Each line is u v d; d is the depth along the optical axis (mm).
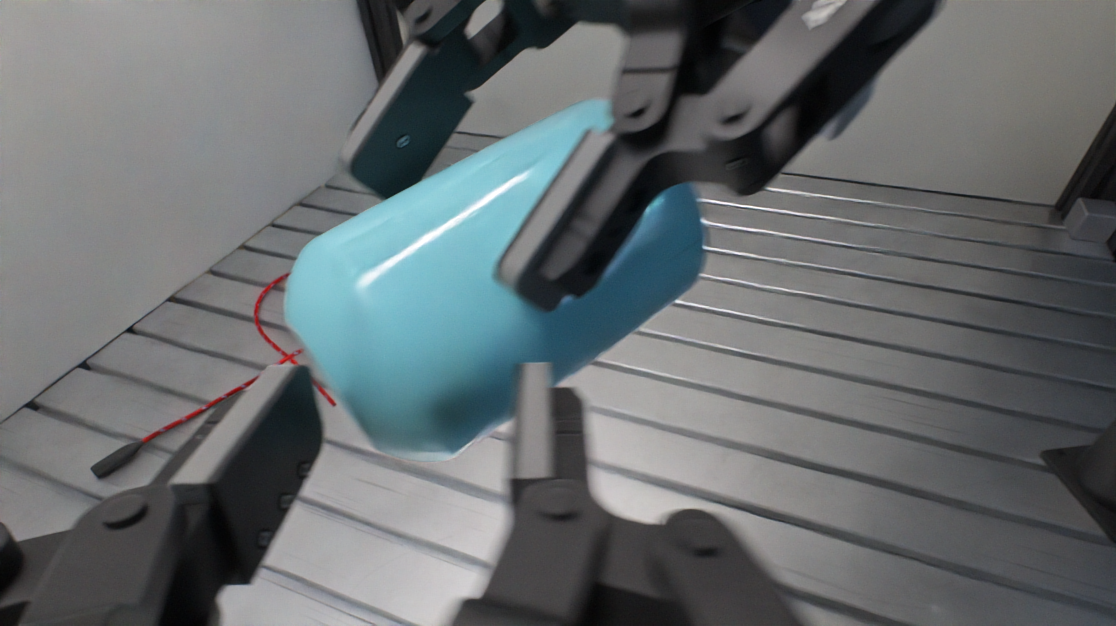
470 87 166
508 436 525
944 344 583
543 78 893
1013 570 414
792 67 105
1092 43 643
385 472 498
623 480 482
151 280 668
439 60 151
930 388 541
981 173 765
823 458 490
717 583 70
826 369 566
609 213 119
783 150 122
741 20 178
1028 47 664
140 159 629
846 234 732
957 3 661
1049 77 675
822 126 123
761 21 181
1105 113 679
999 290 640
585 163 119
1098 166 681
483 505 470
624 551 80
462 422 136
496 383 137
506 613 61
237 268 733
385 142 150
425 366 125
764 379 558
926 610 397
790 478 477
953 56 694
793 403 535
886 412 523
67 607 66
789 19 107
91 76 569
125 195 622
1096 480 440
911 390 546
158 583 72
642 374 578
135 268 648
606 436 516
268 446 102
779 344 592
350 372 126
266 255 752
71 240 583
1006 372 552
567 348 147
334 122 886
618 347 599
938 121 744
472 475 492
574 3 148
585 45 839
